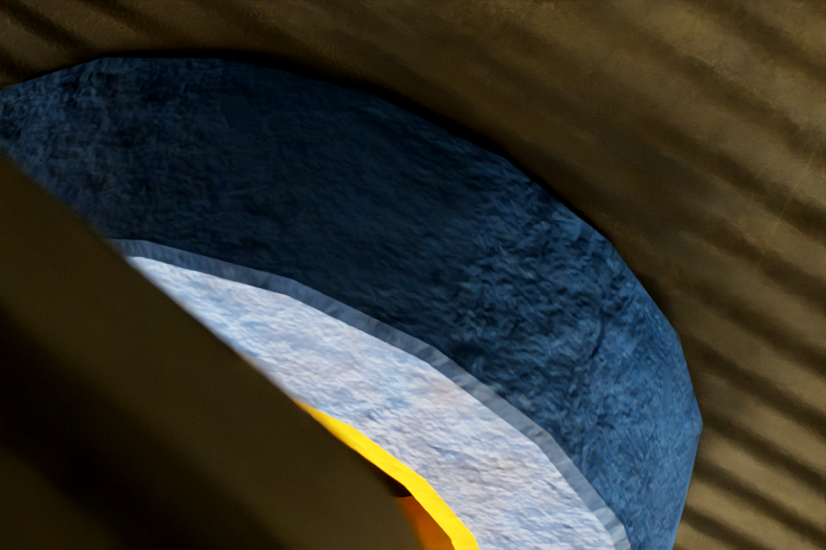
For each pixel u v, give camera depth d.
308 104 0.168
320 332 0.160
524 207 0.169
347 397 0.165
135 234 0.160
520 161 0.171
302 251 0.160
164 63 0.172
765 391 0.182
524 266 0.167
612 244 0.175
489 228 0.166
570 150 0.169
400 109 0.169
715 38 0.157
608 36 0.159
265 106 0.167
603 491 0.167
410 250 0.163
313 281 0.159
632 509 0.170
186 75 0.170
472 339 0.161
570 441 0.165
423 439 0.166
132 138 0.167
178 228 0.160
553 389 0.164
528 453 0.164
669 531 0.179
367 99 0.168
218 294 0.160
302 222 0.161
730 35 0.156
